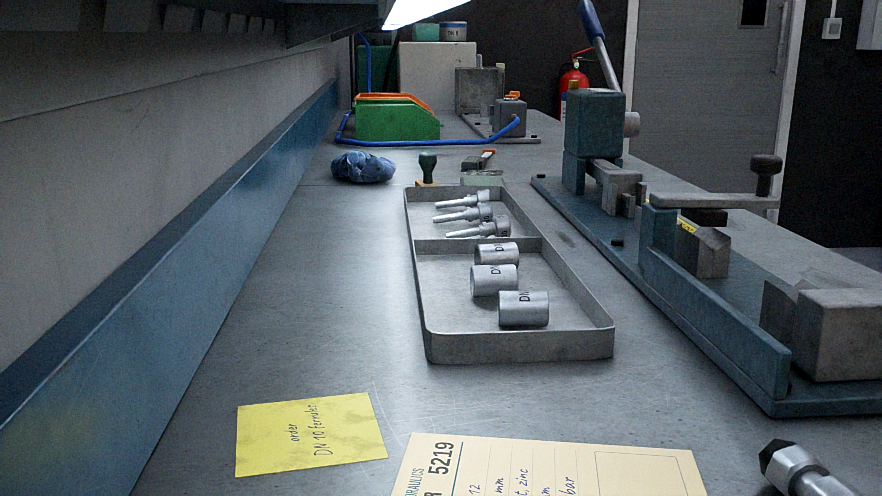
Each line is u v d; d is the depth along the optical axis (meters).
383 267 0.706
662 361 0.505
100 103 0.387
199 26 0.537
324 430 0.414
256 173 0.731
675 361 0.505
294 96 1.262
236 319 0.575
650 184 1.107
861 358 0.445
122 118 0.420
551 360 0.504
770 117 3.893
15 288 0.294
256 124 0.871
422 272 0.685
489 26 3.638
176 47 0.475
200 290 0.499
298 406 0.440
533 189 1.067
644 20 3.699
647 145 3.875
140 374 0.373
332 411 0.435
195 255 0.487
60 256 0.335
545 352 0.502
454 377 0.480
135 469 0.363
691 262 0.647
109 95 0.357
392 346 0.527
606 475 0.371
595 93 0.935
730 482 0.368
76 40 0.318
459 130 1.724
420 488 0.360
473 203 0.919
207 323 0.516
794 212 4.050
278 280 0.667
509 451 0.392
